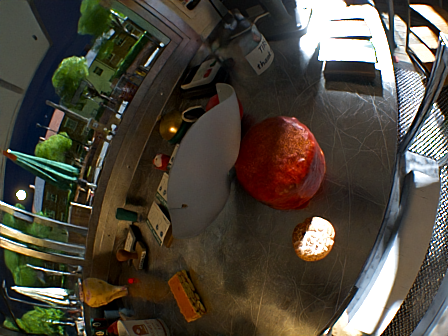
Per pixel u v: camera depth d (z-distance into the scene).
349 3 0.174
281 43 0.266
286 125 0.143
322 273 0.129
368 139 0.136
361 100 0.149
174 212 0.119
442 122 0.402
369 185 0.126
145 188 0.420
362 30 0.134
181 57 0.401
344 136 0.156
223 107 0.118
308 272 0.139
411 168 0.492
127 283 0.364
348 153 0.149
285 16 0.253
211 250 0.225
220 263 0.208
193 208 0.128
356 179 0.137
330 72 0.180
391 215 0.522
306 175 0.125
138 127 0.383
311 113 0.191
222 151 0.131
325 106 0.180
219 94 0.192
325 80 0.188
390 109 0.121
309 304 0.123
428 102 0.224
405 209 0.425
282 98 0.227
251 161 0.155
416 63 0.529
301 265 0.146
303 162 0.125
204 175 0.124
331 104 0.175
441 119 0.408
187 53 0.409
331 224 0.142
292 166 0.129
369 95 0.142
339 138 0.160
